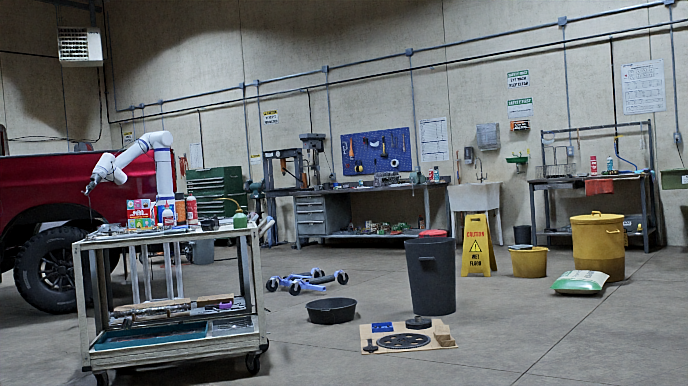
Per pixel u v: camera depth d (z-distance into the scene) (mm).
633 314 4271
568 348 3623
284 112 10477
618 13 7357
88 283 5852
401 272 6737
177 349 3431
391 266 7209
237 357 3953
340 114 9807
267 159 10263
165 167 5112
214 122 11479
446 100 8729
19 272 5679
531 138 8067
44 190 5708
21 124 11809
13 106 11700
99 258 3861
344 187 9624
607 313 4351
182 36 11820
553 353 3552
